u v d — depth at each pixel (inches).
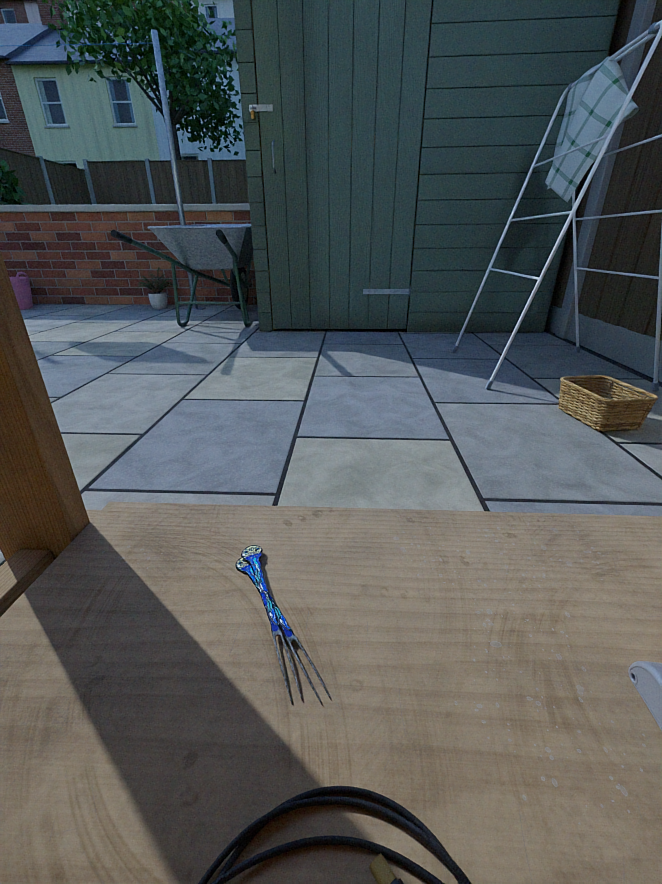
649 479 38.93
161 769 10.12
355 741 10.65
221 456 43.58
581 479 38.99
